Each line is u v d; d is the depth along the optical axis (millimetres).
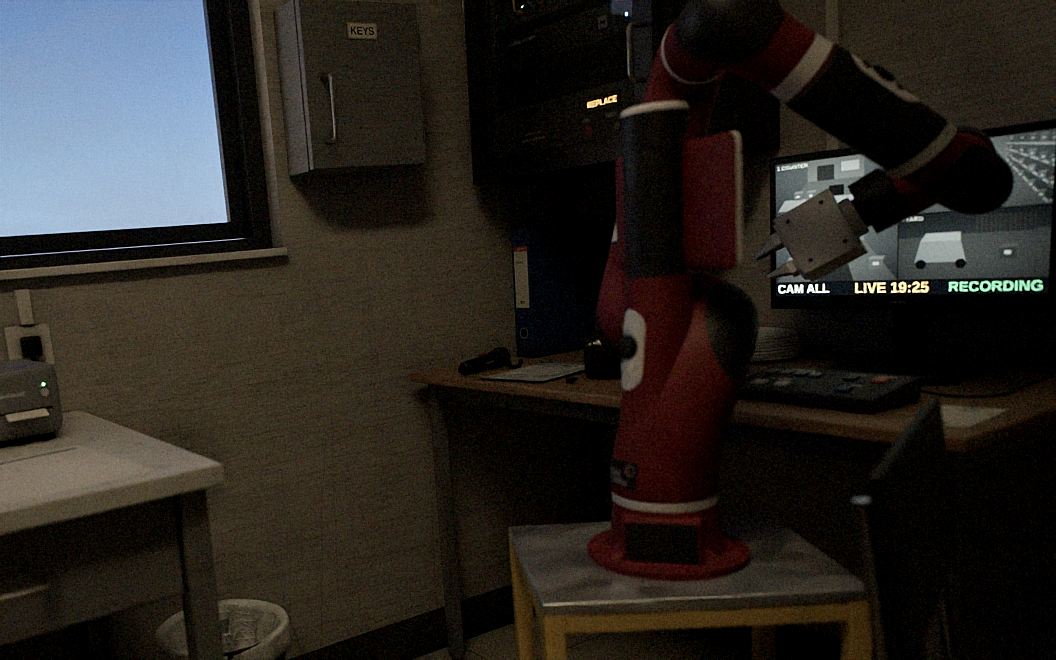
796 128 1908
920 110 1190
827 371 1504
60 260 1846
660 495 1217
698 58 1261
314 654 2184
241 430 2028
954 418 1271
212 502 2011
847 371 1481
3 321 1756
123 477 1206
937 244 1527
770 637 1440
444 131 2220
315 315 2093
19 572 1149
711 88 1379
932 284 1543
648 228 1188
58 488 1180
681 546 1212
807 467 2009
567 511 2557
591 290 2322
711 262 1147
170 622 1894
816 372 1499
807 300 1724
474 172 2215
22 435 1509
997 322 1645
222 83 2015
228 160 2039
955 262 1509
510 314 2383
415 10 2013
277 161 2007
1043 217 1402
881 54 1741
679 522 1210
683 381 1195
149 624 1967
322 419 2130
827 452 1371
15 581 1147
